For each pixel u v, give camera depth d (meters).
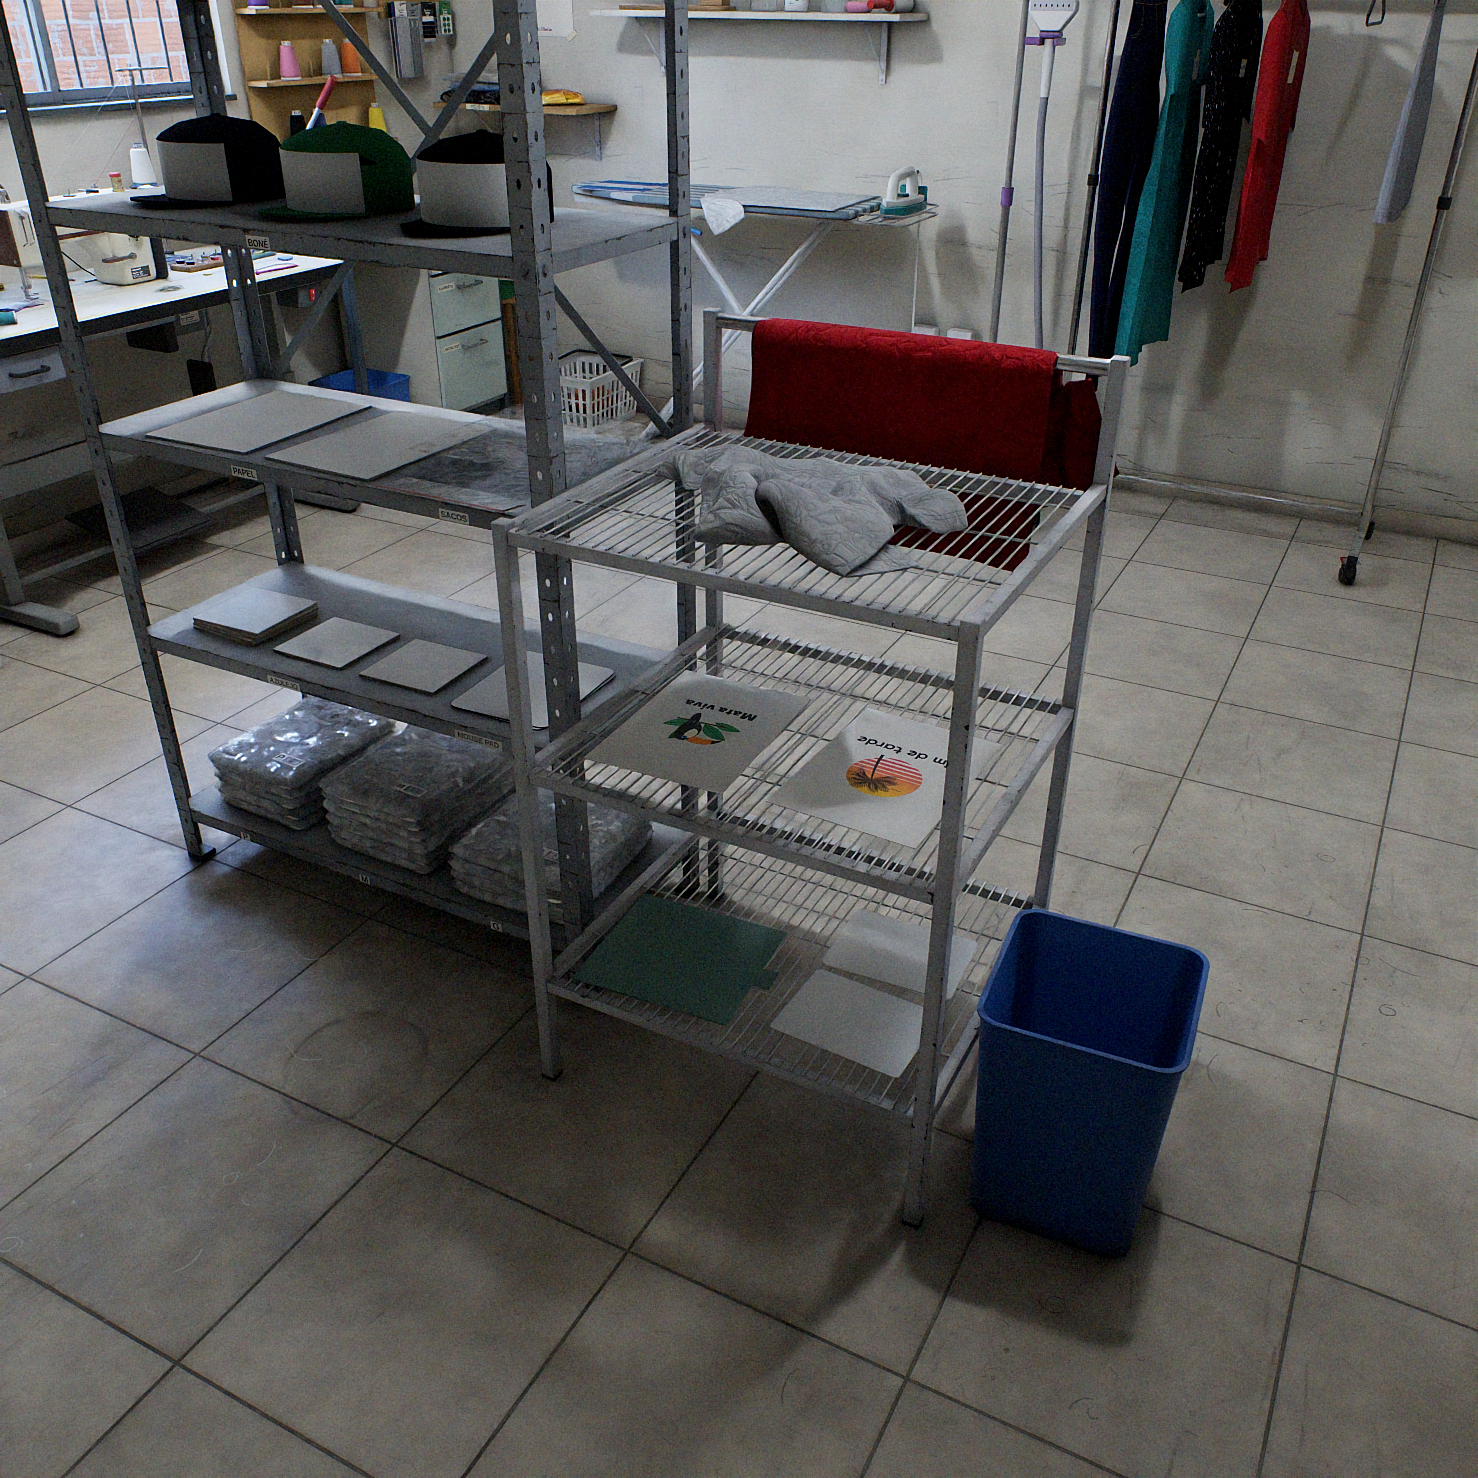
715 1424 1.559
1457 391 3.900
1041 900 2.112
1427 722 3.068
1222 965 2.298
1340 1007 2.206
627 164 4.813
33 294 3.452
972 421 1.801
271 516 2.541
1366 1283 1.735
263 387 2.372
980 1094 1.718
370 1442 1.537
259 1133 1.948
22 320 3.187
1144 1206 1.842
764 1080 2.049
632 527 4.137
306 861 2.391
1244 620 3.557
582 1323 1.675
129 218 1.894
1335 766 2.891
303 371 4.666
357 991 2.224
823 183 4.508
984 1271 1.747
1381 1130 1.968
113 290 3.504
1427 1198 1.858
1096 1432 1.553
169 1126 1.959
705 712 1.908
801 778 1.751
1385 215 3.295
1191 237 3.558
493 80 4.634
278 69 4.257
